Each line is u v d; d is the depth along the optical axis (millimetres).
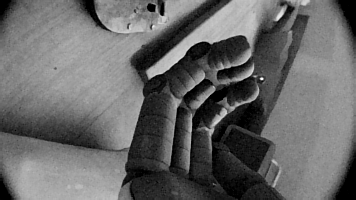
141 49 177
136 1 139
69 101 136
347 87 626
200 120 104
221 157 101
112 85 164
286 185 484
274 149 412
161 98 76
